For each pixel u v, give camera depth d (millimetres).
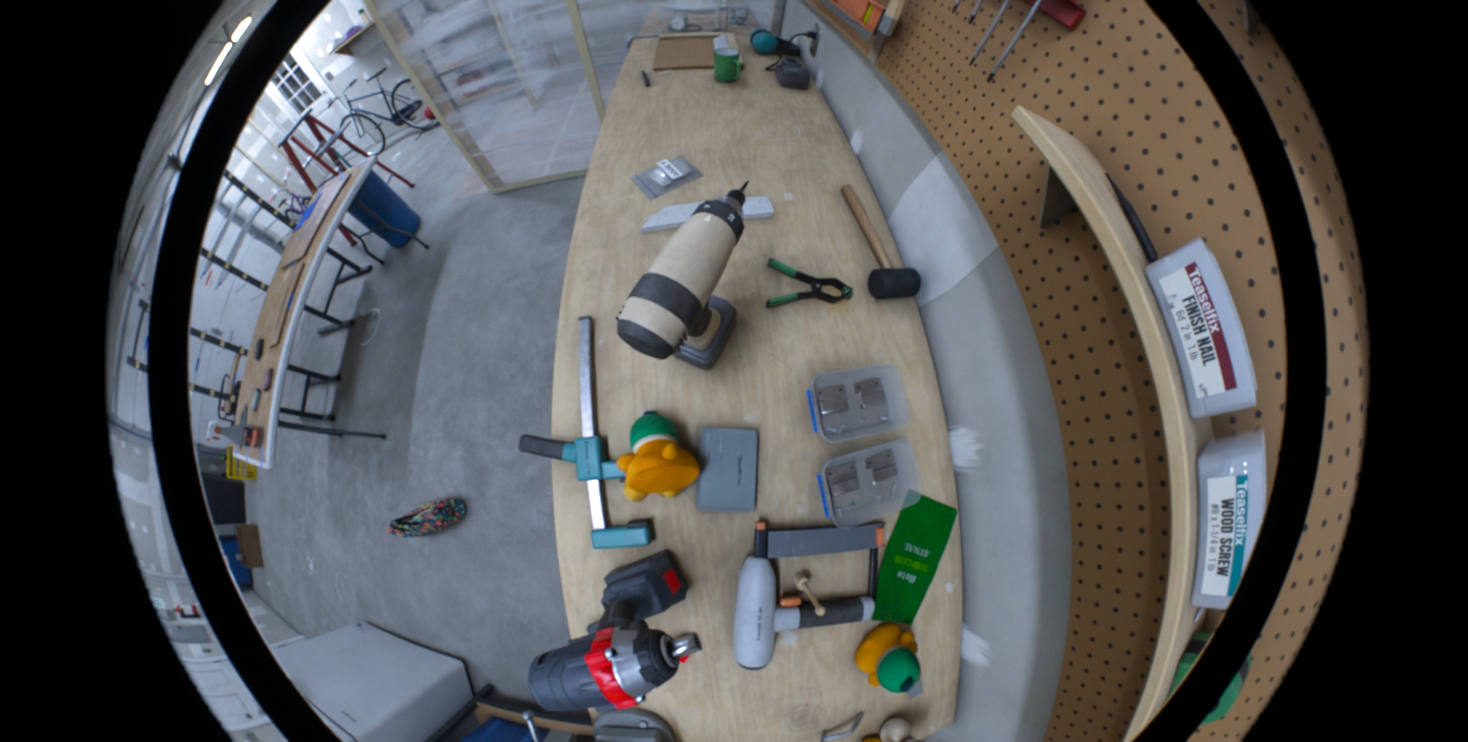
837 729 306
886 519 426
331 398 1136
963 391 442
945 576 398
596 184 579
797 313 516
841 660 352
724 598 378
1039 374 295
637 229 546
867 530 402
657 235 544
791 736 301
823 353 498
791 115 704
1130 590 121
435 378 1273
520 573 1056
